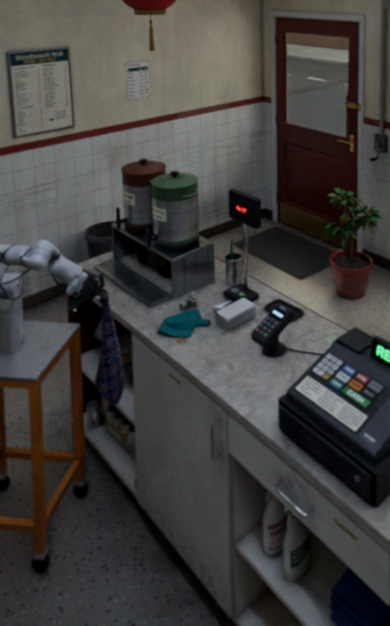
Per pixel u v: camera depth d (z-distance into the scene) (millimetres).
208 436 2387
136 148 5181
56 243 4806
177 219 2964
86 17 4746
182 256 2951
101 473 3214
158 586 2664
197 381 2397
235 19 5744
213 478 2393
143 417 2767
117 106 5013
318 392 2080
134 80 5084
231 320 2698
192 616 2551
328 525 1935
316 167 5673
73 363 2957
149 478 2783
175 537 2661
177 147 5465
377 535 1781
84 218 4938
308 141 5703
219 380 2380
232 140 5894
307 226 5855
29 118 4530
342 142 5390
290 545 2216
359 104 5168
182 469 2560
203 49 5532
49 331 2906
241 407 2238
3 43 4360
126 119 5084
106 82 4922
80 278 2323
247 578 2432
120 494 3090
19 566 2776
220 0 5599
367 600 2079
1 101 4397
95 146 4924
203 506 2469
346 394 2046
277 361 2483
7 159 4475
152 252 3436
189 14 5385
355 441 1902
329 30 5340
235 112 5878
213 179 5791
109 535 2888
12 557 2816
